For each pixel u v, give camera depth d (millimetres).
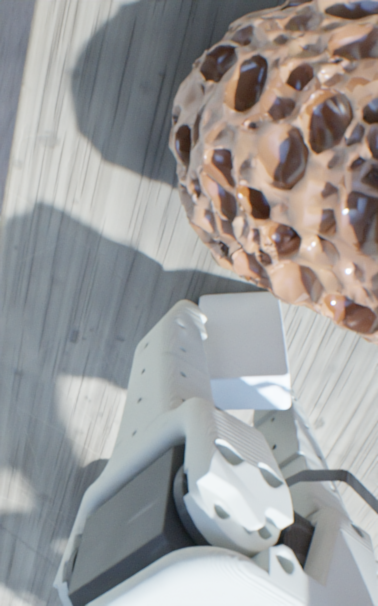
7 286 200
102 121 153
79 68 144
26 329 209
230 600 87
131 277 184
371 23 64
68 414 228
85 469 244
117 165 161
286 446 146
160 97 143
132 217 171
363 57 68
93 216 174
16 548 289
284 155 78
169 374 126
